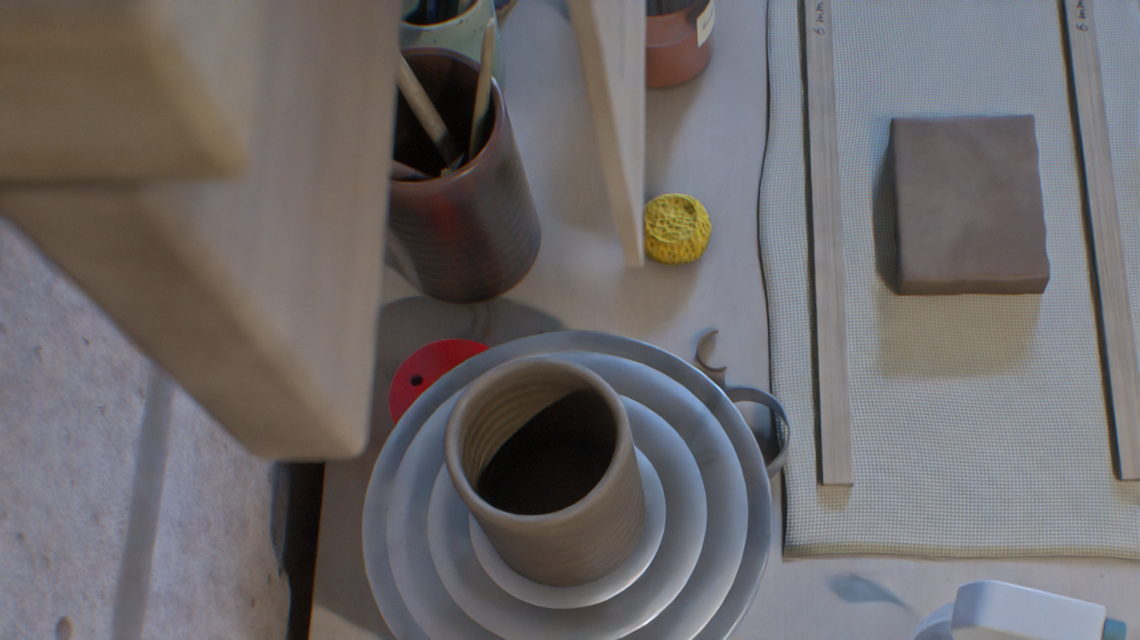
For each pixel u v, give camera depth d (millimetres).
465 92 718
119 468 549
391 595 612
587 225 805
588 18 202
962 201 784
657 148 823
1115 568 732
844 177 815
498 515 520
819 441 755
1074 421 760
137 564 563
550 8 859
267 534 718
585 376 541
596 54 210
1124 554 732
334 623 722
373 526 624
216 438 649
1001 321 782
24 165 112
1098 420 760
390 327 782
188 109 106
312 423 169
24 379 475
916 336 779
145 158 112
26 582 474
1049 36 850
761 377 771
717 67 843
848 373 763
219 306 138
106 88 102
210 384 157
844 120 829
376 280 189
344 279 174
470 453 559
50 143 109
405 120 736
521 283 791
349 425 176
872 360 773
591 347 655
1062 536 736
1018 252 772
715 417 643
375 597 612
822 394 758
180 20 101
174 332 144
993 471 750
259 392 160
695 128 828
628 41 256
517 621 608
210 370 153
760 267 795
